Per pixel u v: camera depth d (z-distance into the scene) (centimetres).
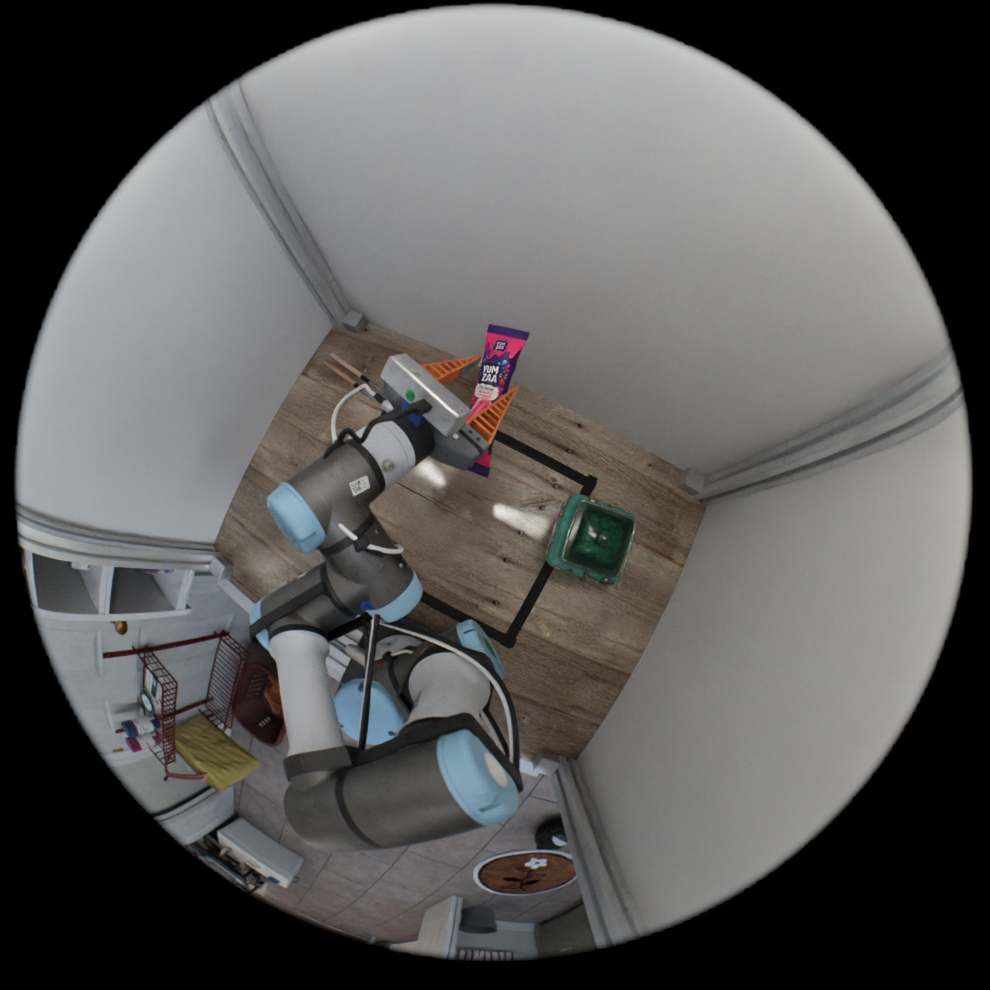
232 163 25.0
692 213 21.1
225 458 60.7
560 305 42.7
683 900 9.6
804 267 18.0
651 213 23.6
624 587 63.6
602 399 59.8
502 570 64.5
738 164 13.8
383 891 106.1
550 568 64.4
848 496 27.2
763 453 45.2
